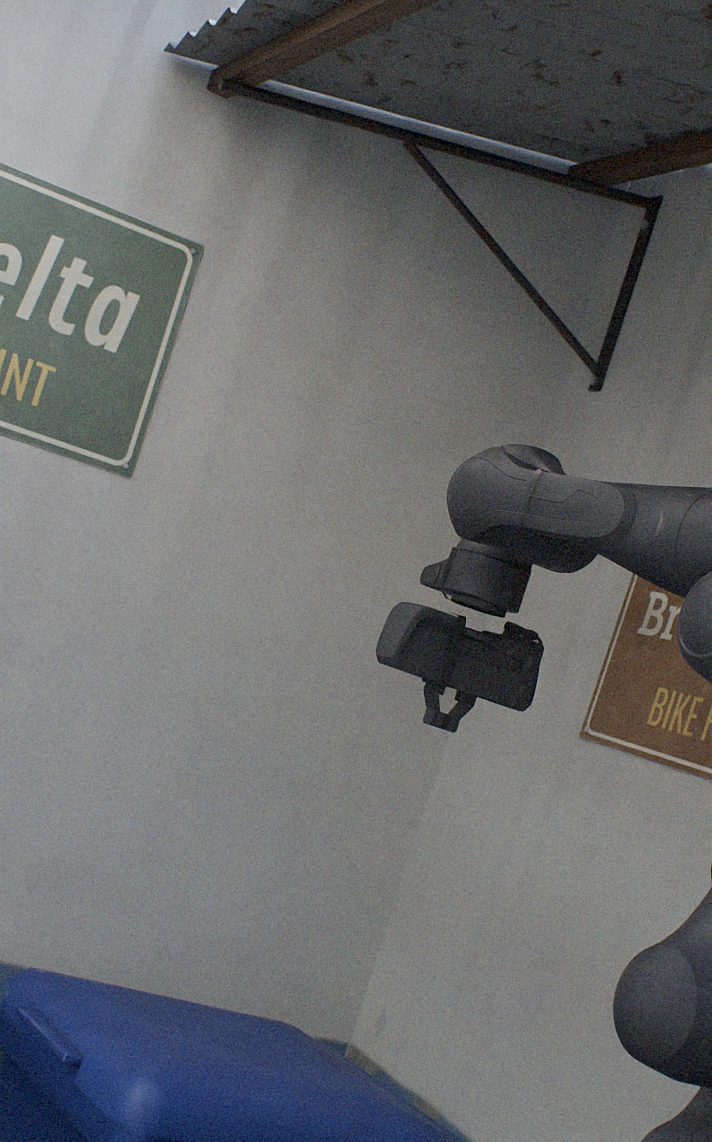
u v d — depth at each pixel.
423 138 2.541
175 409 2.526
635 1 1.988
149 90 2.475
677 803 2.217
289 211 2.578
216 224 2.532
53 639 2.475
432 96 2.495
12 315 2.413
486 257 2.721
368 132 2.622
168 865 2.573
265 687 2.617
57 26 2.414
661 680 2.321
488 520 1.791
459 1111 2.412
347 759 2.684
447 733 2.754
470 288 2.714
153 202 2.490
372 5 2.012
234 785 2.608
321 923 2.686
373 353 2.652
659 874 2.203
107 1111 2.014
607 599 2.498
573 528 1.702
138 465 2.509
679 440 2.468
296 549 2.622
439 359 2.700
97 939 2.535
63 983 2.333
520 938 2.418
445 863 2.647
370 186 2.630
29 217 2.413
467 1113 2.395
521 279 2.630
